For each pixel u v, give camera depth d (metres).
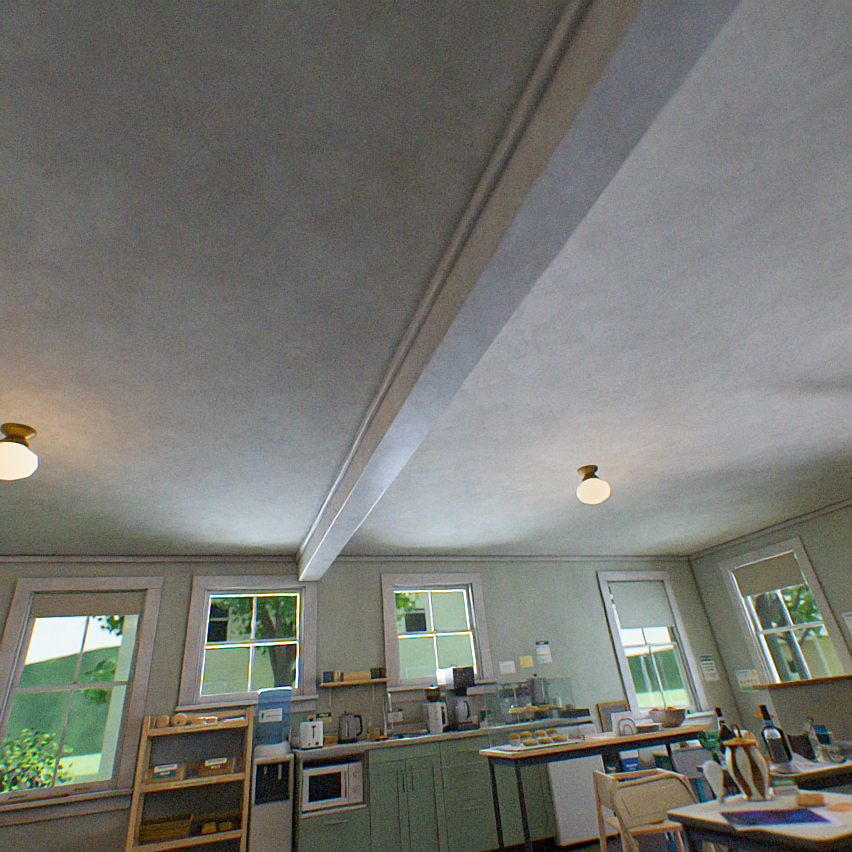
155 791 3.945
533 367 2.517
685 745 5.058
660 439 3.411
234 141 1.405
